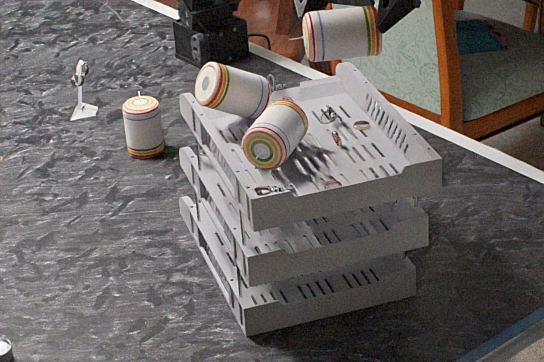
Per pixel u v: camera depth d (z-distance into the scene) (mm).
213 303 1593
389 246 1485
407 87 2966
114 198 1832
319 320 1547
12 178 1904
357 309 1561
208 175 1675
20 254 1720
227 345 1517
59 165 1929
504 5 4637
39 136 2016
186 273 1655
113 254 1705
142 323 1566
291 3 3384
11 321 1586
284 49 3344
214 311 1578
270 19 3562
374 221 1551
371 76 3050
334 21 1384
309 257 1458
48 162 1939
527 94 3011
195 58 2170
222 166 1494
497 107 2968
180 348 1517
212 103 1547
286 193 1366
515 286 1579
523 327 1528
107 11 2450
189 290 1621
